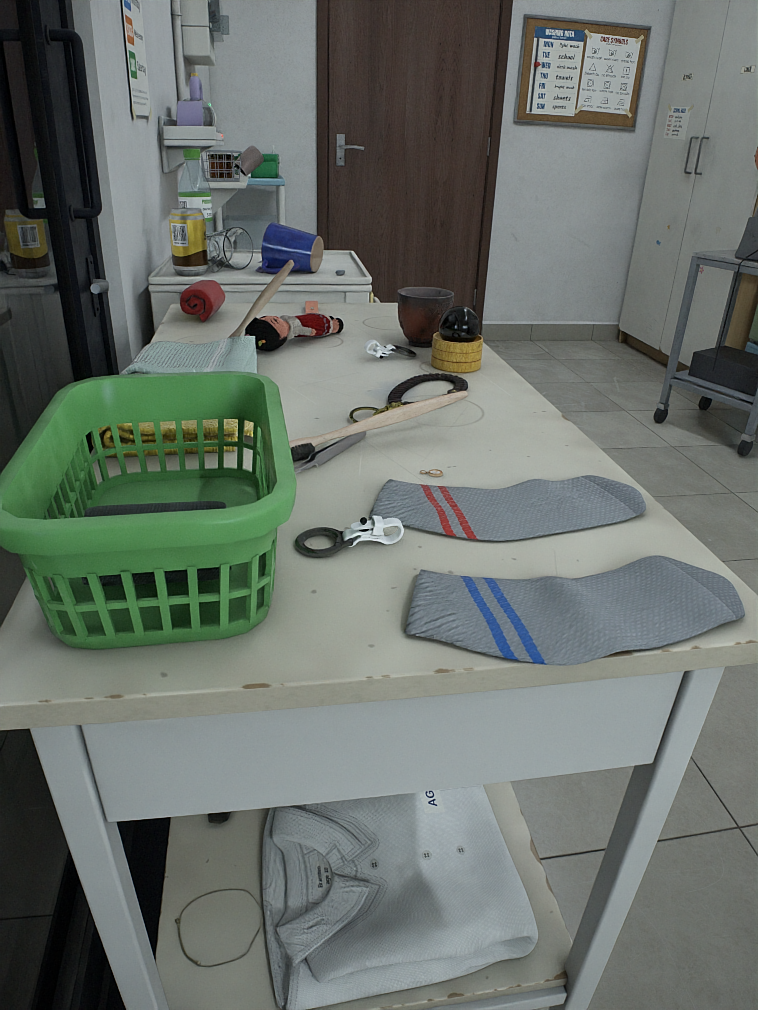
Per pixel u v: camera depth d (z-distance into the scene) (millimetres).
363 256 3683
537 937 612
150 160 1408
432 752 415
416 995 594
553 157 3577
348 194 3519
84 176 978
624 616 383
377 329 977
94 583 326
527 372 3449
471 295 3876
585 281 3933
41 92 828
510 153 3537
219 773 396
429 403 614
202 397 502
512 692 400
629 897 530
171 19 1795
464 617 378
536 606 389
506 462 579
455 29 3223
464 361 796
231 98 3224
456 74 3320
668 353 3534
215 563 334
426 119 3401
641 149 3620
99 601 332
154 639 353
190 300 970
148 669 341
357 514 491
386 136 3412
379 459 577
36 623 369
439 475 550
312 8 3093
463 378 784
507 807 778
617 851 511
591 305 4009
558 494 513
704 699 425
